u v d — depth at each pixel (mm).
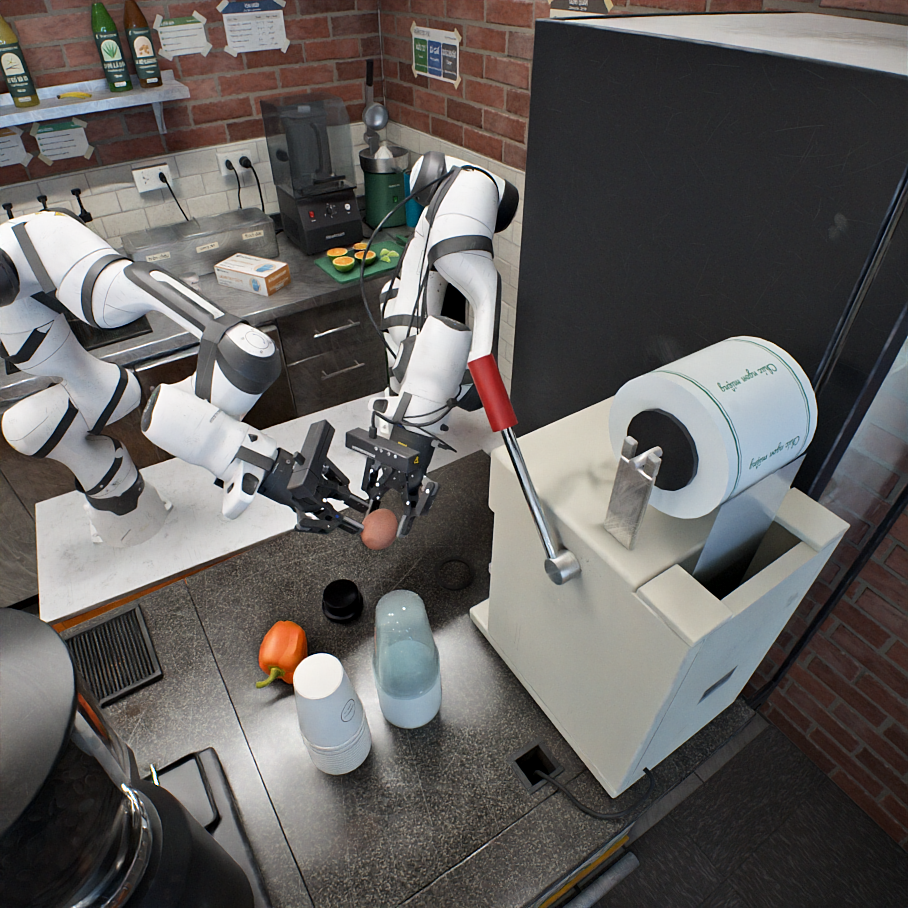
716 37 631
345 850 747
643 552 589
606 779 768
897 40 689
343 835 760
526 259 987
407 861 737
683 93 640
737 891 1446
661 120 677
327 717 722
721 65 592
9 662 355
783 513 626
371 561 1101
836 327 595
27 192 1888
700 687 651
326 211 2127
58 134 1845
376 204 2307
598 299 878
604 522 608
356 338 2160
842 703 1517
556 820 772
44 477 1763
